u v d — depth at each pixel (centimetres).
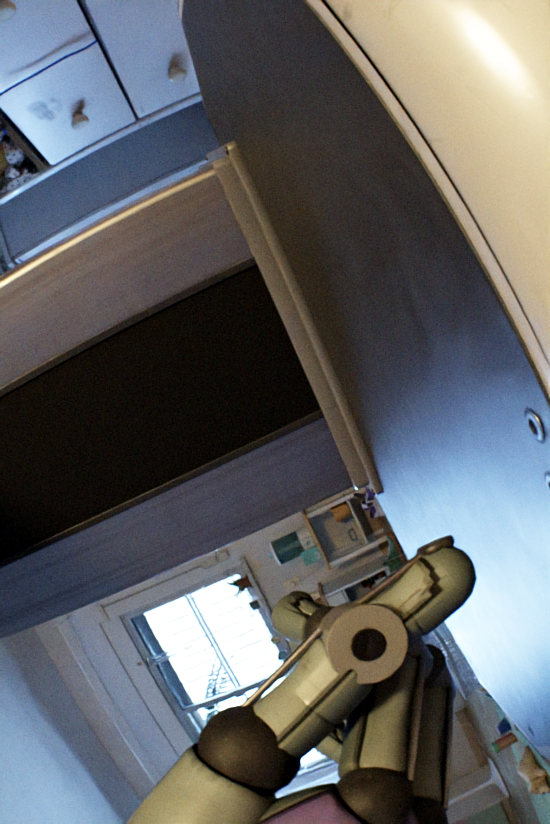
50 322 38.7
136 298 39.3
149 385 41.8
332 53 12.5
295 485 47.1
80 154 129.0
